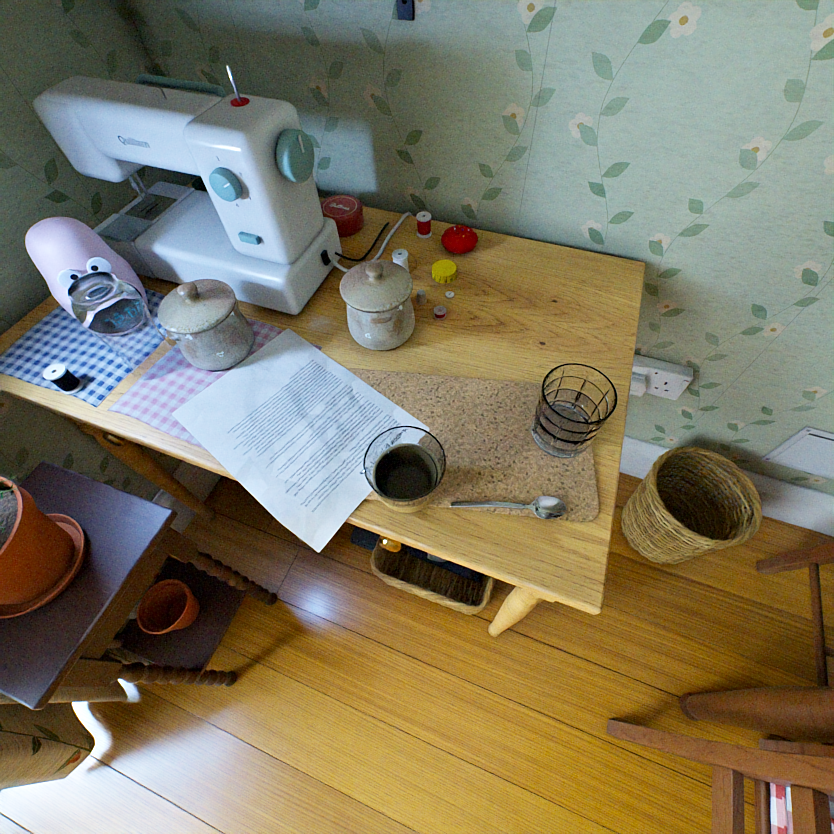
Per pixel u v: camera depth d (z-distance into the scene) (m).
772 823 0.549
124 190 0.843
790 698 0.671
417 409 0.595
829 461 1.005
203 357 0.615
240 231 0.618
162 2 0.732
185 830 0.896
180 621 0.868
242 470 0.552
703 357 0.908
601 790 0.916
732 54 0.536
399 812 0.904
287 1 0.665
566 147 0.686
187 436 0.582
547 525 0.504
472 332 0.680
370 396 0.609
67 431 0.867
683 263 0.766
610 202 0.728
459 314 0.703
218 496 1.315
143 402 0.616
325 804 0.914
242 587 0.954
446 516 0.513
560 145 0.687
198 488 1.265
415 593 1.106
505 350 0.657
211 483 1.316
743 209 0.666
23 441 0.795
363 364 0.648
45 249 0.576
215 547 1.227
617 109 0.623
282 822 0.900
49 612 0.572
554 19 0.570
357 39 0.671
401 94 0.711
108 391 0.628
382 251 0.794
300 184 0.605
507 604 0.753
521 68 0.625
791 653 1.049
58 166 0.728
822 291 0.719
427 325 0.691
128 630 0.933
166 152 0.571
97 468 0.954
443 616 1.114
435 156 0.773
